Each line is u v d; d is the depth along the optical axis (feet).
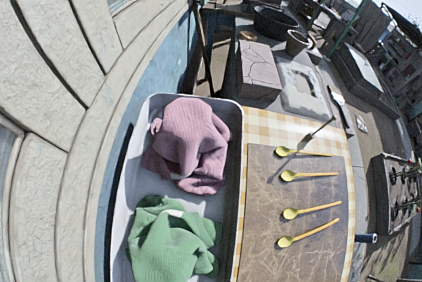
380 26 4.531
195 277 0.671
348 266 0.697
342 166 1.045
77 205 0.401
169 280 0.395
